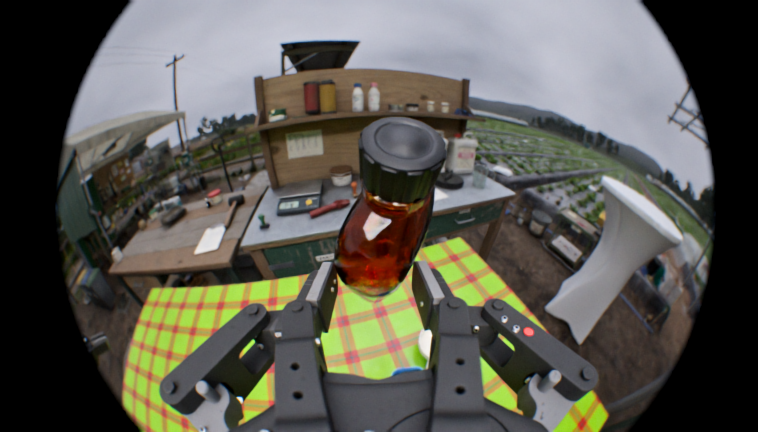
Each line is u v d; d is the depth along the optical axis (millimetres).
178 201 2255
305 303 65
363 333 406
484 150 4645
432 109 993
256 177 3712
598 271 664
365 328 419
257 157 4117
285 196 773
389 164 54
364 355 354
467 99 1094
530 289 1244
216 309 385
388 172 55
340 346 371
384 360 344
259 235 622
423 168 55
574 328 748
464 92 1066
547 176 3196
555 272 1341
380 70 876
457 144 1076
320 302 70
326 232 663
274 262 673
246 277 1085
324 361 56
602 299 589
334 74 816
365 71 856
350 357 347
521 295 1214
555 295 1120
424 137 62
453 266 603
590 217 1527
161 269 413
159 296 320
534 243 1757
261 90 703
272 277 708
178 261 483
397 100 999
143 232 589
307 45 1434
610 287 543
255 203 951
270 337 53
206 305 384
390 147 58
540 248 1673
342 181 989
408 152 57
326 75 805
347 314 453
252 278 1078
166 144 2499
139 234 559
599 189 2560
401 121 66
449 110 1127
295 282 535
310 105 787
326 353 350
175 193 2971
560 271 1336
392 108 892
